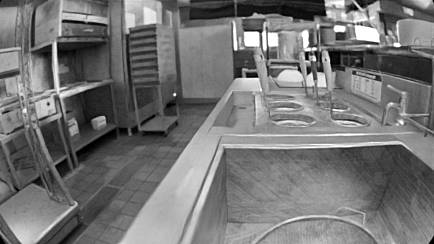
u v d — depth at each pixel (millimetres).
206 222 262
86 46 2392
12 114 1095
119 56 2457
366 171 397
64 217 949
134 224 215
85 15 1869
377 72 695
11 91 1382
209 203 282
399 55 619
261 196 451
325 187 423
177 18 4132
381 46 745
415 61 493
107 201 1403
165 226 215
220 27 4076
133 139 2673
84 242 957
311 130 490
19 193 1040
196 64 4376
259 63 573
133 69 2468
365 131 455
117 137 2756
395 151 372
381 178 396
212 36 4156
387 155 378
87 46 2416
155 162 2053
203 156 390
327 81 621
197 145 440
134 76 2493
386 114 486
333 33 1987
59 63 2158
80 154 2208
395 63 632
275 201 450
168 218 229
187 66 4415
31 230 738
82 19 1819
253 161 428
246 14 2723
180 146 2425
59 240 854
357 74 865
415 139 368
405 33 647
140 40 2329
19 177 1224
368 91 767
